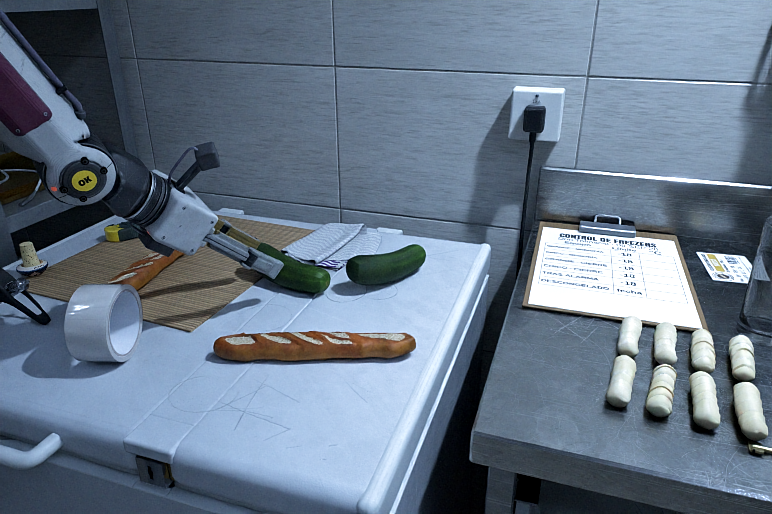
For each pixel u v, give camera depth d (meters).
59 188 0.585
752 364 0.624
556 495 0.747
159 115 1.263
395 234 1.081
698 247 0.949
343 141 1.147
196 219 0.687
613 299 0.783
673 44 0.903
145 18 1.180
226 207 1.303
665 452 0.532
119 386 0.671
